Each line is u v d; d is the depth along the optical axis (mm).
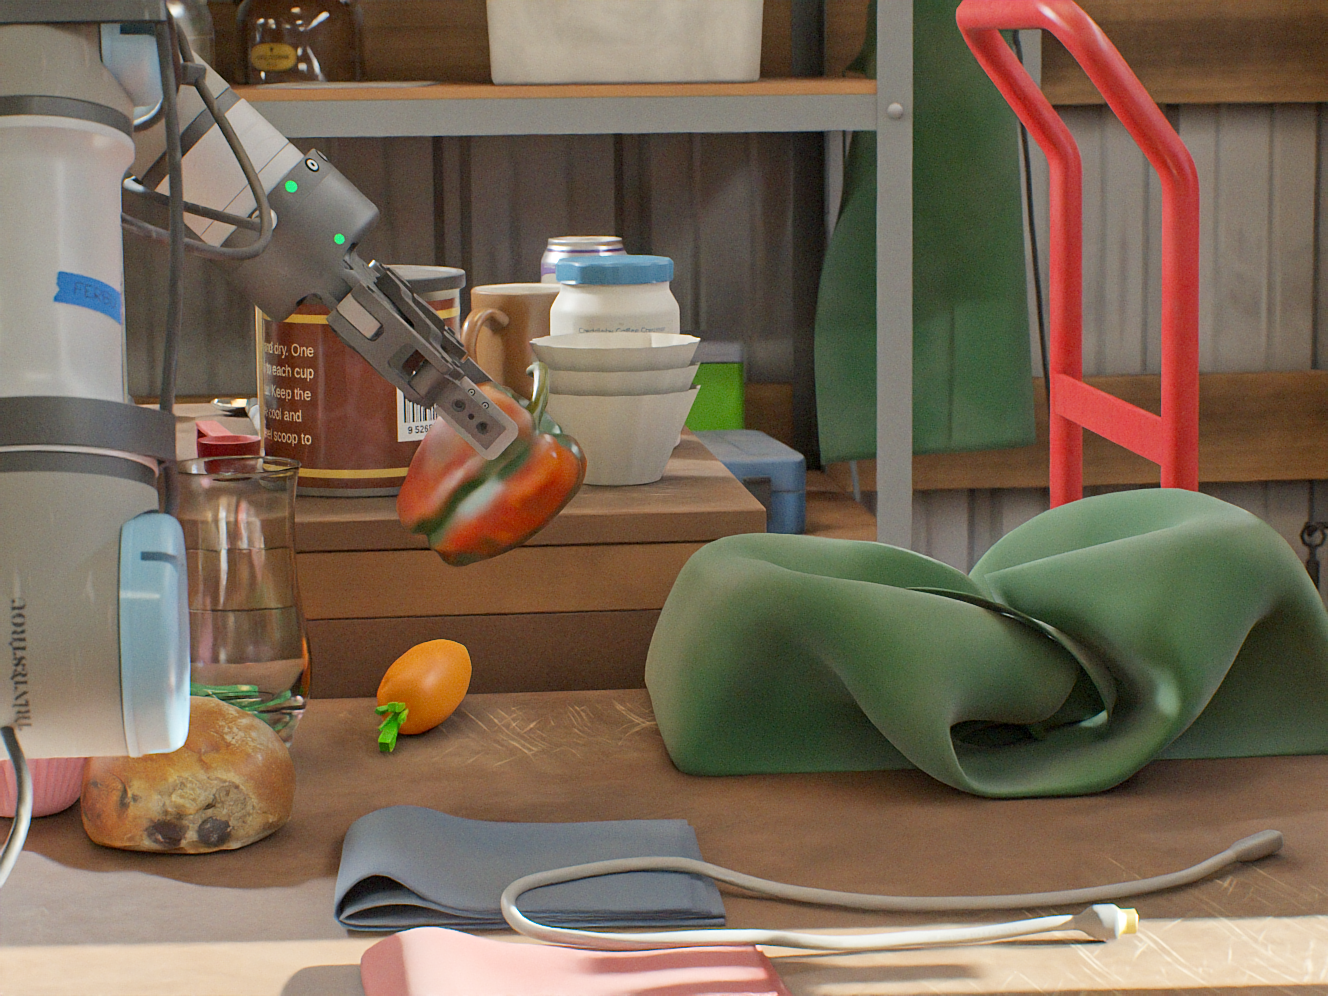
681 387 1920
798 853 1443
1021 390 3683
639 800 1546
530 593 1820
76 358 1162
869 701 1560
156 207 3932
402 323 1467
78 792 1528
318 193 1497
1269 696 1652
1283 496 4146
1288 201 4091
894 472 3419
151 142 1488
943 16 3638
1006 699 1577
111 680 1128
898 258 3386
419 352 1501
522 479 1513
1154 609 1569
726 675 1592
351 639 1813
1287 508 4149
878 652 1549
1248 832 1473
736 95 3346
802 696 1631
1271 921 1325
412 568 1811
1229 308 4102
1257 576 1599
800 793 1557
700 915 1332
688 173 4000
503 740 1681
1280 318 4112
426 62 3906
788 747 1616
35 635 1123
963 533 4106
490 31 3381
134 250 3937
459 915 1323
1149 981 1243
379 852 1381
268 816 1460
